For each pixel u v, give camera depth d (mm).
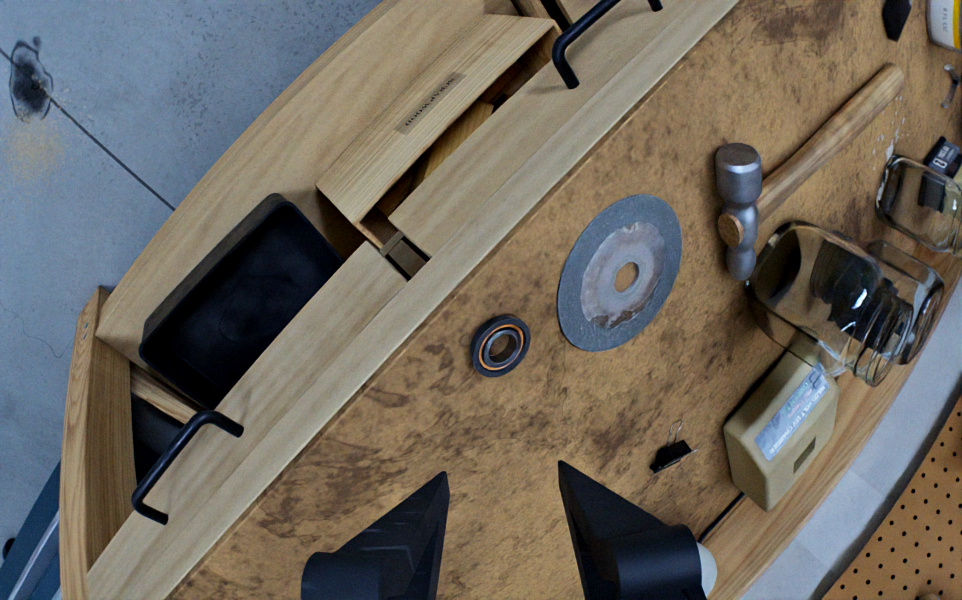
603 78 390
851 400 638
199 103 934
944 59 495
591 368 357
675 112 293
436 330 282
